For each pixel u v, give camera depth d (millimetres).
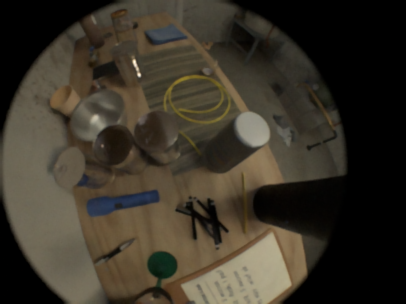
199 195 278
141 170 286
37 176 195
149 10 985
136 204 249
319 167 1144
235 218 264
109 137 197
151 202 255
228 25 1337
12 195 132
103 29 460
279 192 194
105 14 858
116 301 224
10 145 144
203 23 1275
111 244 258
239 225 261
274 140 1227
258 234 254
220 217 266
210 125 312
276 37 1061
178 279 238
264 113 1302
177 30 404
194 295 224
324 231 97
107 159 189
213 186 281
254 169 287
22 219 137
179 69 358
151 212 272
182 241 257
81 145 312
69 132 323
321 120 957
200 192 279
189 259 248
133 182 288
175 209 265
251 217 263
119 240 260
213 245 253
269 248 241
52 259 159
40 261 135
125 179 289
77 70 386
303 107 1055
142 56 379
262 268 231
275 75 1453
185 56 373
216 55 1531
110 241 259
